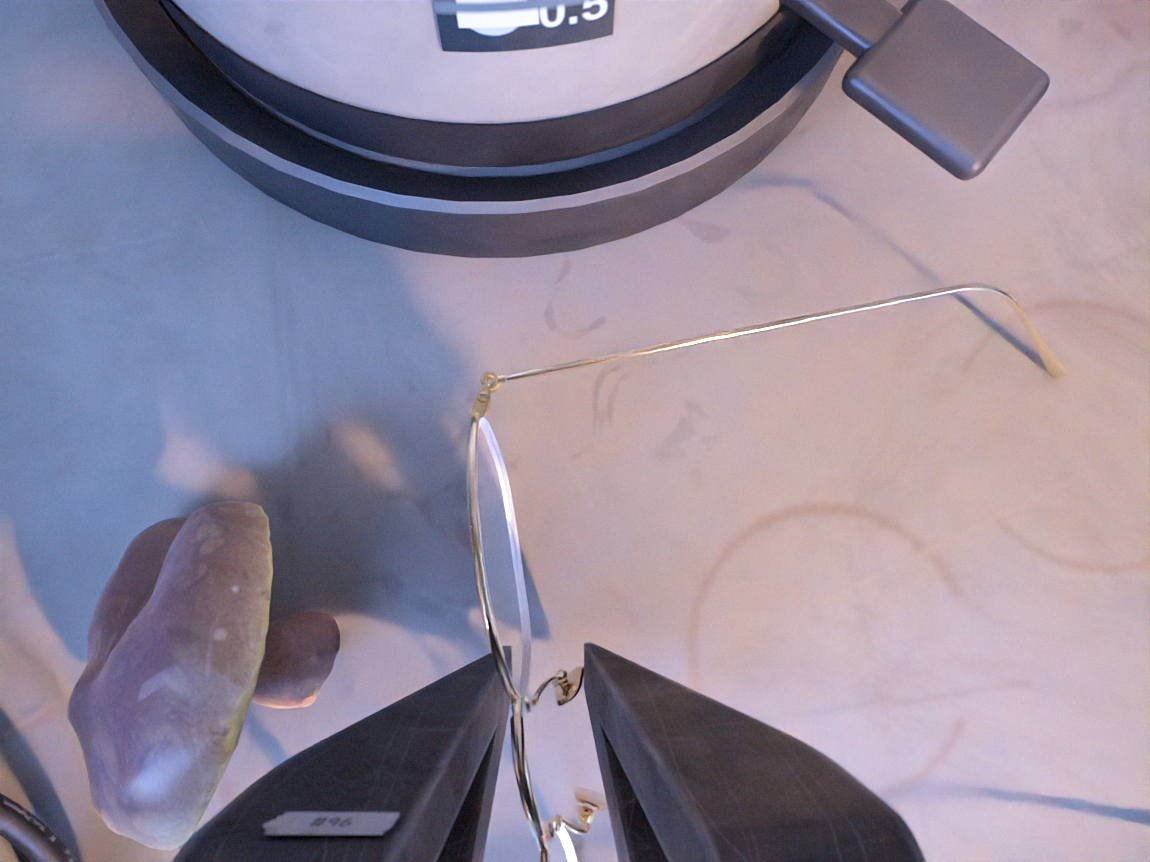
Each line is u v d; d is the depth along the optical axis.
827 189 0.169
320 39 0.118
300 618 0.136
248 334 0.158
